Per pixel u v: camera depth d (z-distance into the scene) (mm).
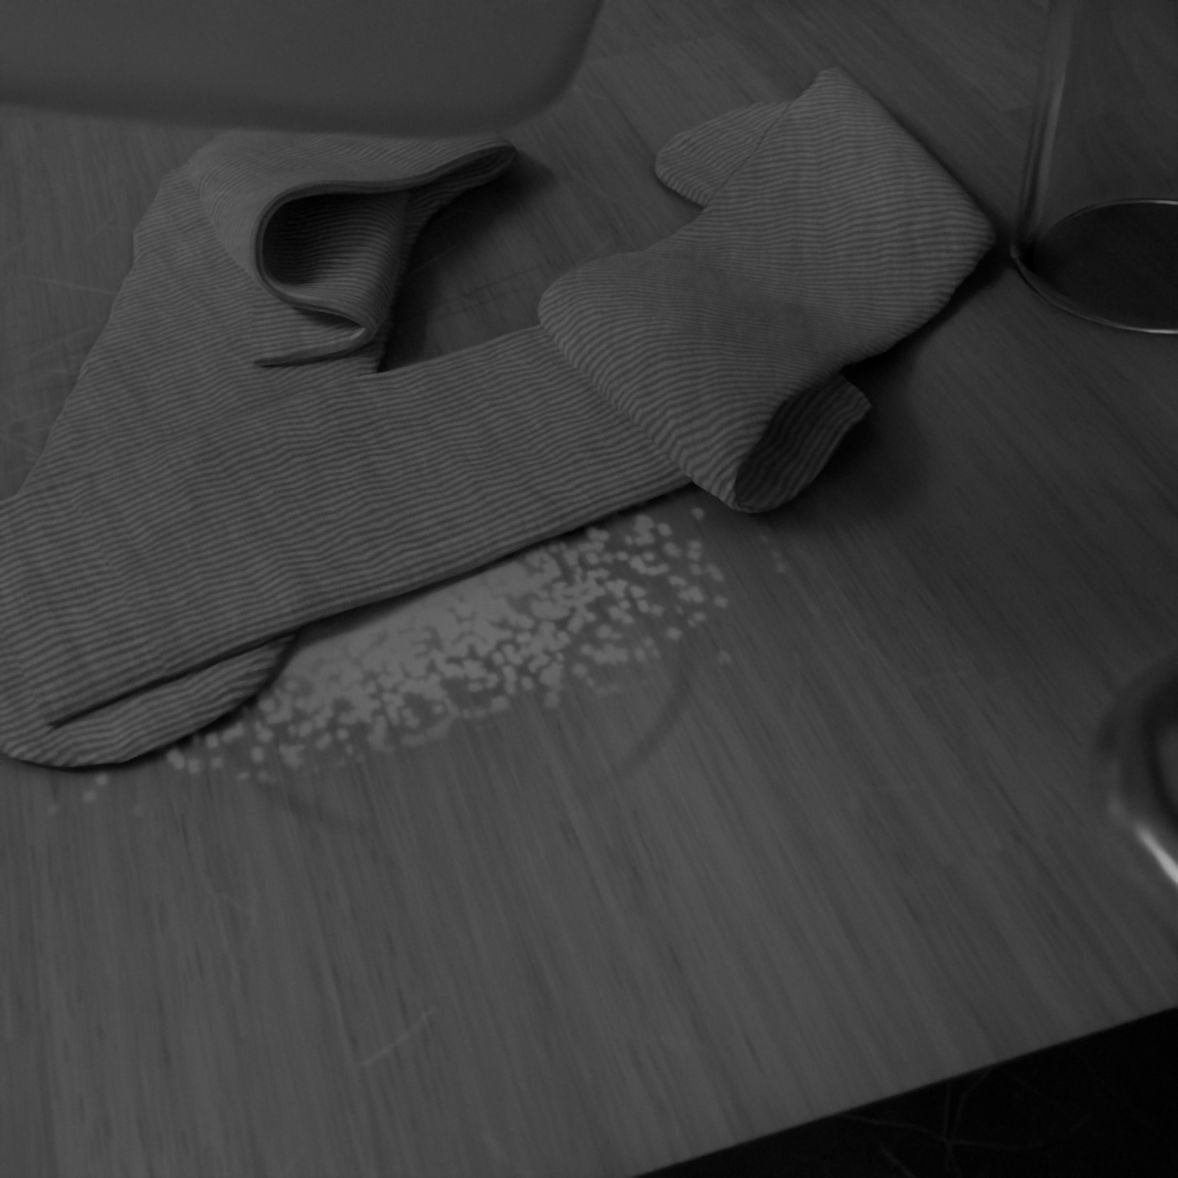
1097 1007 259
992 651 316
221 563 338
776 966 268
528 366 386
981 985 263
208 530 346
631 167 458
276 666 324
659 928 275
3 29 108
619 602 332
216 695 315
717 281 396
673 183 445
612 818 293
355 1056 261
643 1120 250
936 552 337
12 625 329
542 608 331
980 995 262
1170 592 324
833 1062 255
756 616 327
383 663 323
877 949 269
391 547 341
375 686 319
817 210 421
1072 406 368
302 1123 254
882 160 425
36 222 458
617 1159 246
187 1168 249
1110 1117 241
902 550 338
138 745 309
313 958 275
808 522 346
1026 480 351
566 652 323
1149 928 269
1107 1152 237
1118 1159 236
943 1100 244
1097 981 262
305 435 367
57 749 308
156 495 355
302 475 357
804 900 277
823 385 351
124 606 331
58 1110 258
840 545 340
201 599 331
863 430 367
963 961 267
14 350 412
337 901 283
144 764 309
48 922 284
